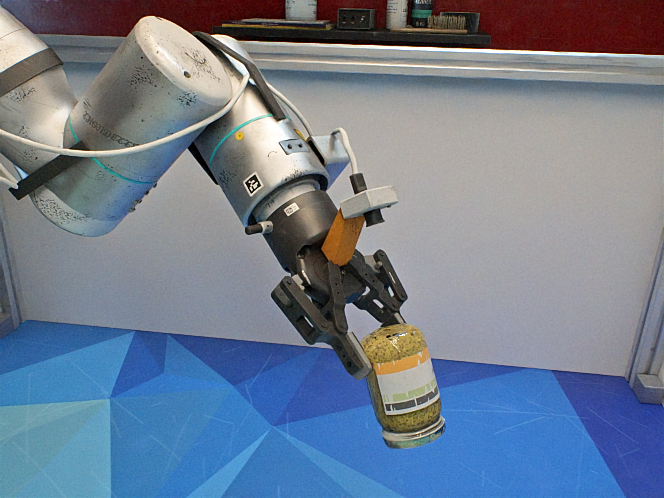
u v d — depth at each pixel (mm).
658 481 884
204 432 961
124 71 497
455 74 930
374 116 1011
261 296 1176
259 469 888
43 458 899
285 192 554
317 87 1006
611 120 961
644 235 1024
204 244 1149
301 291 509
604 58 892
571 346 1123
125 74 497
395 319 550
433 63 936
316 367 1138
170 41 505
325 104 1015
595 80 905
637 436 976
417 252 1094
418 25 1586
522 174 1014
